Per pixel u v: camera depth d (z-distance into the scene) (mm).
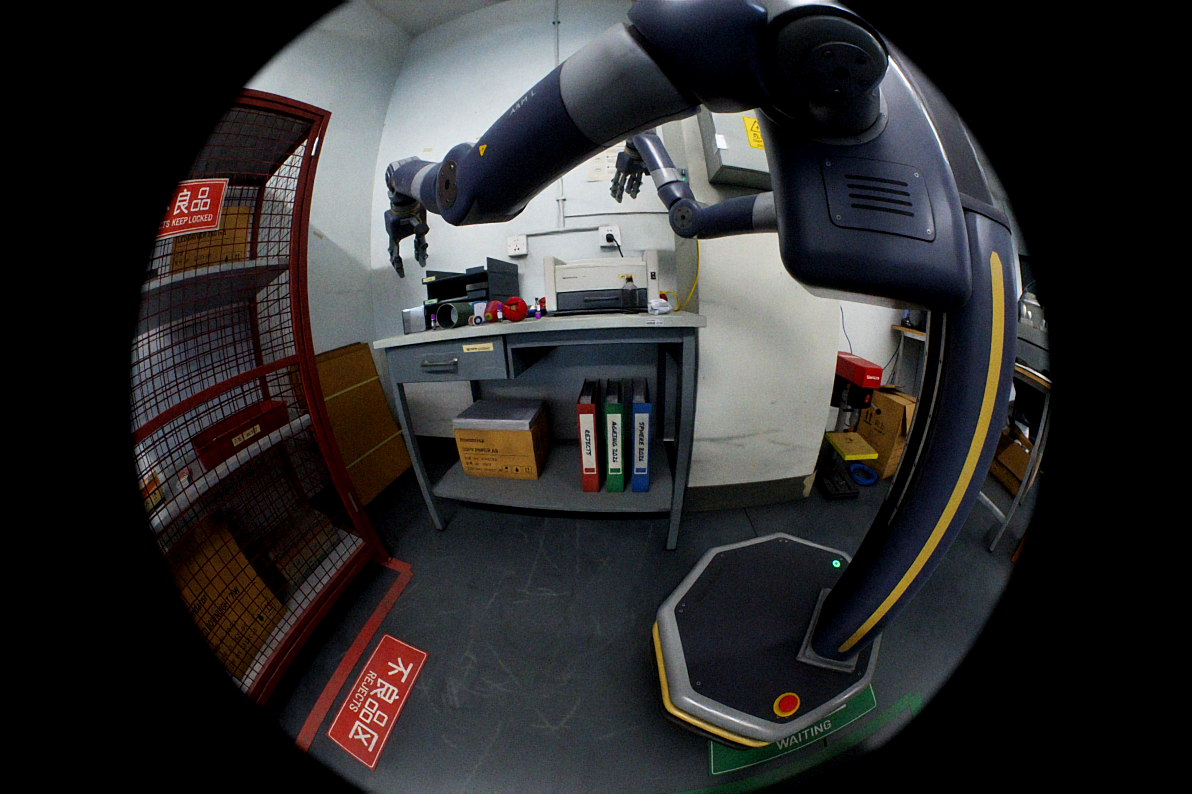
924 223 76
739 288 801
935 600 235
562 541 952
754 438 941
